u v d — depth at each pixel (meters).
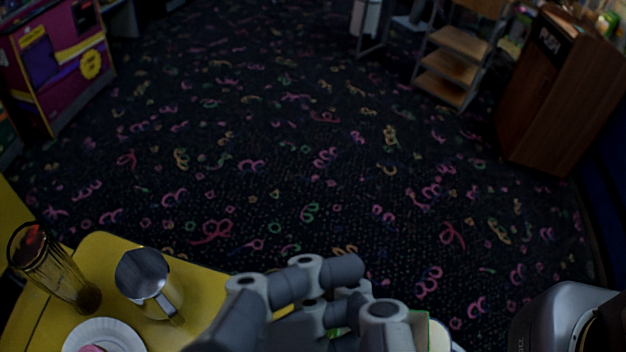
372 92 2.306
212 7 3.320
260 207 1.542
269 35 2.825
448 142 2.018
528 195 1.775
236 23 2.992
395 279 1.351
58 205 1.396
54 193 1.442
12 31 1.063
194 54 2.498
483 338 1.171
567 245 1.531
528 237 1.553
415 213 1.603
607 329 0.207
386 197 1.655
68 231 1.309
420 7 3.270
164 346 0.440
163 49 2.551
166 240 1.366
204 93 2.120
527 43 1.730
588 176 1.733
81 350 0.352
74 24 1.538
